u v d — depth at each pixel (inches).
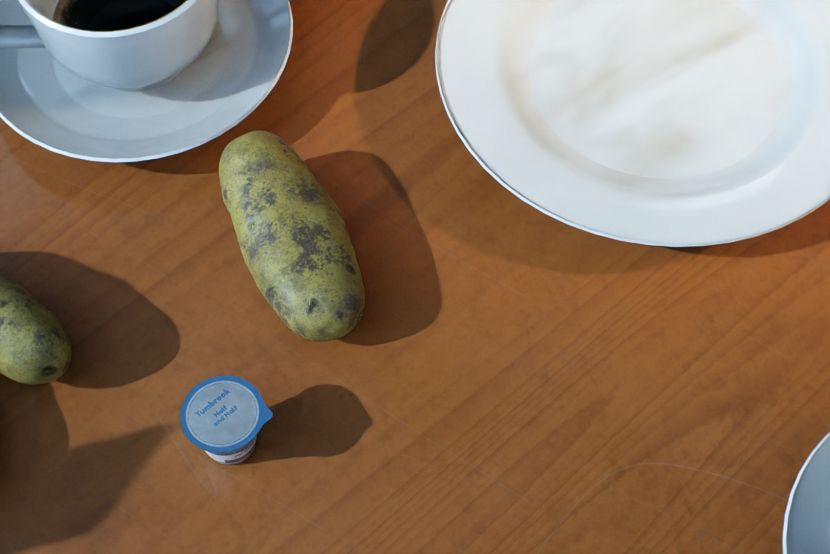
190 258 24.00
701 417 22.41
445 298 23.56
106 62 23.61
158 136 24.69
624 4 26.40
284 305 22.26
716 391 22.64
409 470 21.97
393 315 23.40
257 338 23.20
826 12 25.75
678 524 21.49
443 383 22.75
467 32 25.54
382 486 21.84
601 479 21.87
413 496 21.75
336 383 22.76
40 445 22.23
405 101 25.71
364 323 23.33
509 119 24.59
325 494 21.78
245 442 21.01
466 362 22.94
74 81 25.57
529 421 22.39
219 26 26.21
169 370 22.90
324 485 21.85
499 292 23.62
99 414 22.50
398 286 23.69
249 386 21.49
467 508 21.64
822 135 24.34
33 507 21.70
